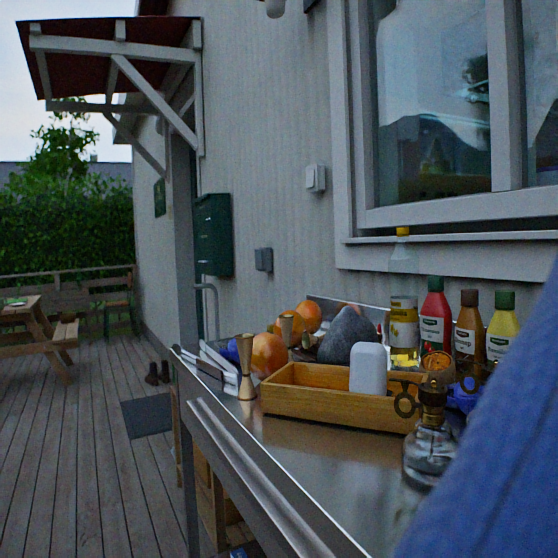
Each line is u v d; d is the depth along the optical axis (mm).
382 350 721
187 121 3529
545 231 758
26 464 2650
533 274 811
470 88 3024
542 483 123
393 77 1447
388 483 550
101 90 3722
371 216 1322
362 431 706
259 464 689
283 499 642
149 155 3923
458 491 141
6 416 3477
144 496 2308
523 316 873
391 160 1457
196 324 4074
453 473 152
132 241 7918
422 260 1090
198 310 4019
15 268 6915
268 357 941
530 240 812
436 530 138
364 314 1286
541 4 2321
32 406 3701
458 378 865
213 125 2726
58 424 3290
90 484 2411
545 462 126
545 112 3563
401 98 1481
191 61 2831
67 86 3448
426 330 930
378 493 529
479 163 6780
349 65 1371
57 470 2604
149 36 2898
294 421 763
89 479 2466
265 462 664
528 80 898
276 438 701
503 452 136
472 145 6683
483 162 6827
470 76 2838
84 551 1846
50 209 7102
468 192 3248
